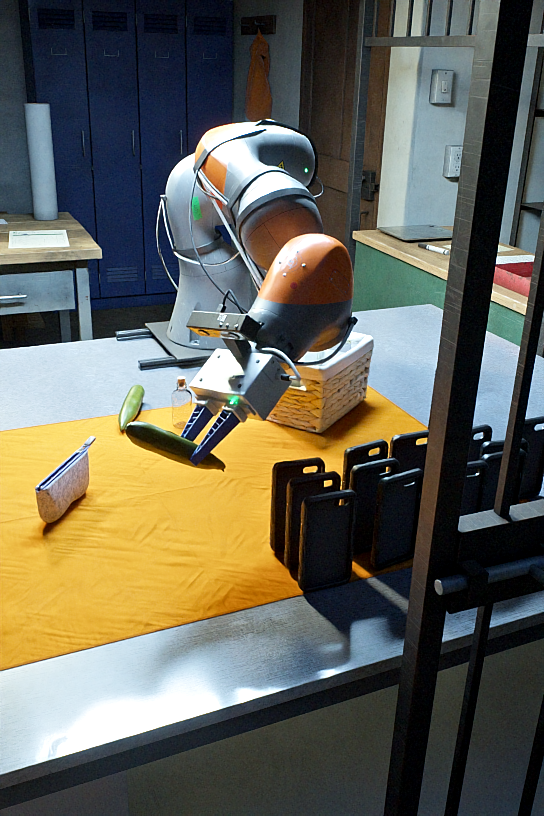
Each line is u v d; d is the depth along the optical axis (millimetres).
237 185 1332
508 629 1057
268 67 4352
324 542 1083
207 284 1880
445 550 797
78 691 916
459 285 690
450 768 1573
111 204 4810
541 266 717
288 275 1144
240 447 1496
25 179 5006
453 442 746
